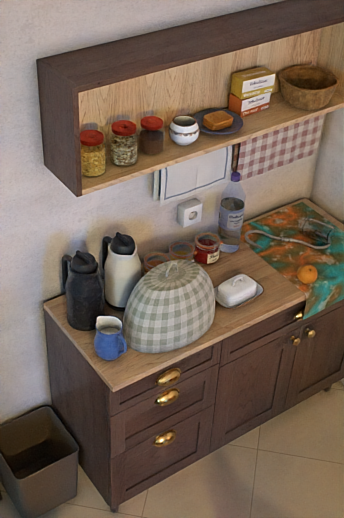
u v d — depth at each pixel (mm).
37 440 2973
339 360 3189
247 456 3103
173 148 2369
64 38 2100
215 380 2678
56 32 2076
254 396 2929
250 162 2733
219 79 2500
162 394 2526
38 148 2253
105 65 2071
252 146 2689
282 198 3092
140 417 2544
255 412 3007
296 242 2894
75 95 1978
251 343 2684
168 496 2944
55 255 2532
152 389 2479
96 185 2194
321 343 3010
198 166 2580
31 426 2909
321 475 3046
